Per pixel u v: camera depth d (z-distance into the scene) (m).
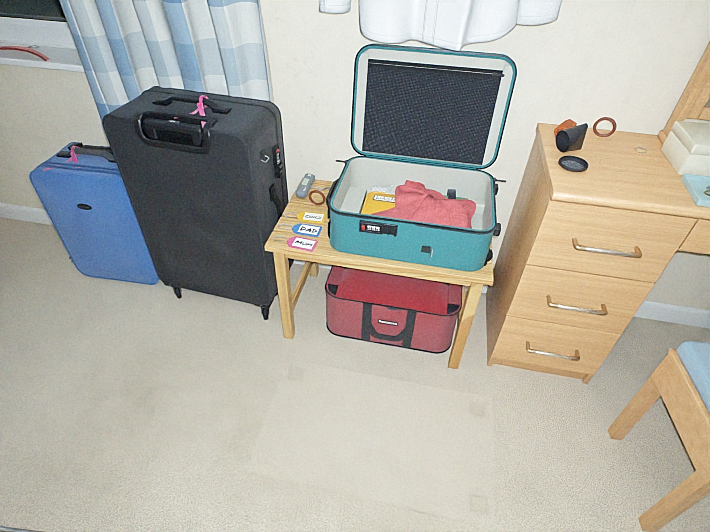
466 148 1.406
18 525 1.188
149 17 1.306
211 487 1.268
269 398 1.481
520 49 1.261
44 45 1.695
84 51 1.422
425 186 1.496
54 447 1.346
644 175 1.142
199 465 1.314
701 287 1.646
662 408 1.479
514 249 1.441
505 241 1.610
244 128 1.257
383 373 1.561
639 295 1.233
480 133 1.373
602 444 1.383
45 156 1.893
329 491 1.266
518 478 1.302
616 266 1.187
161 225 1.549
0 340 1.637
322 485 1.278
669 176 1.140
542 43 1.240
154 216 1.529
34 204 2.104
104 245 1.712
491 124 1.354
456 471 1.314
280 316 1.748
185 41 1.330
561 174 1.138
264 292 1.634
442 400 1.487
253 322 1.722
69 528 1.185
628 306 1.265
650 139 1.294
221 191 1.374
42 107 1.731
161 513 1.216
